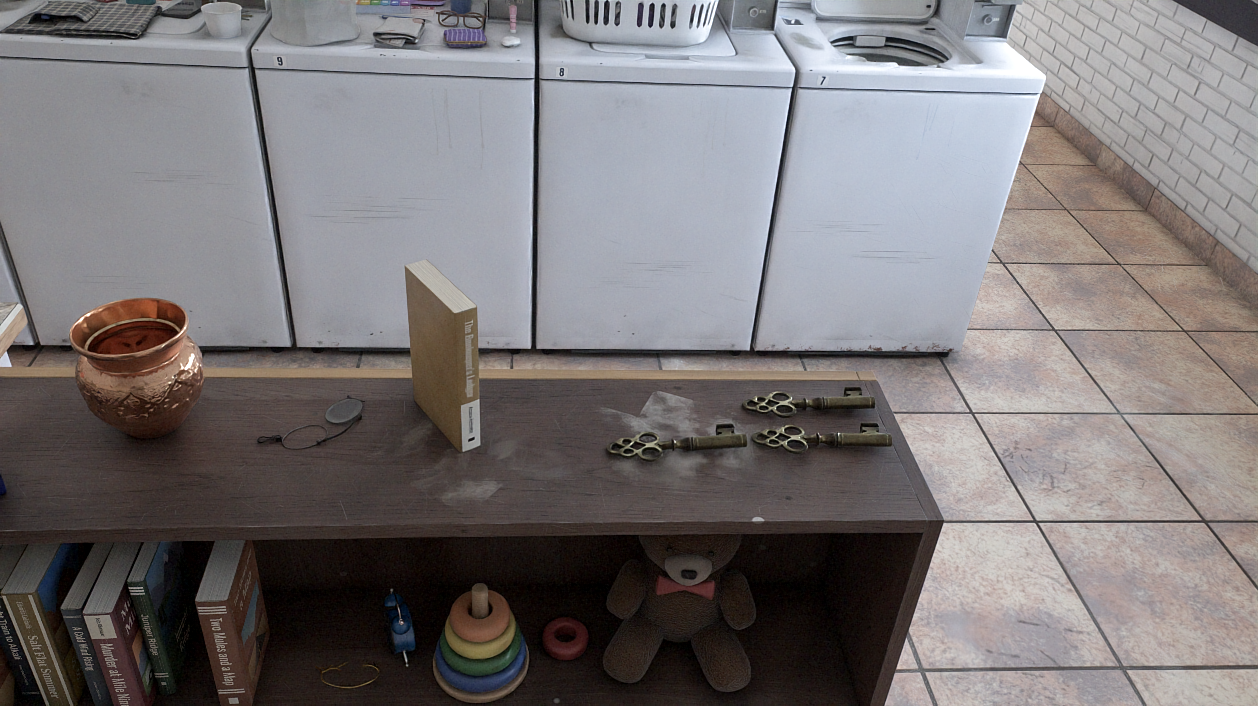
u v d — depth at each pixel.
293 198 2.681
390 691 1.190
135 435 1.031
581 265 2.862
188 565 1.269
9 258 2.744
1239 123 3.657
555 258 2.842
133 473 1.000
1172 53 4.031
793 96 2.650
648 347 3.040
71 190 2.624
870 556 1.179
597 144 2.658
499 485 1.017
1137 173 4.225
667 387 1.171
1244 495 2.721
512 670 1.186
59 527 0.936
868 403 1.144
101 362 0.965
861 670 1.210
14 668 1.126
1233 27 3.596
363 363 2.966
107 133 2.546
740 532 1.005
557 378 1.173
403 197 2.702
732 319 3.007
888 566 1.122
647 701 1.199
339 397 1.119
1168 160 4.051
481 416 1.106
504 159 2.662
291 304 2.866
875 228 2.866
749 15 2.797
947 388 3.043
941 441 2.829
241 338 2.915
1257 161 3.567
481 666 1.162
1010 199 4.182
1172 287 3.643
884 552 1.134
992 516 2.589
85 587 1.074
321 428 1.073
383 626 1.267
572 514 0.989
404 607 1.212
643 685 1.217
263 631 1.214
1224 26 3.641
